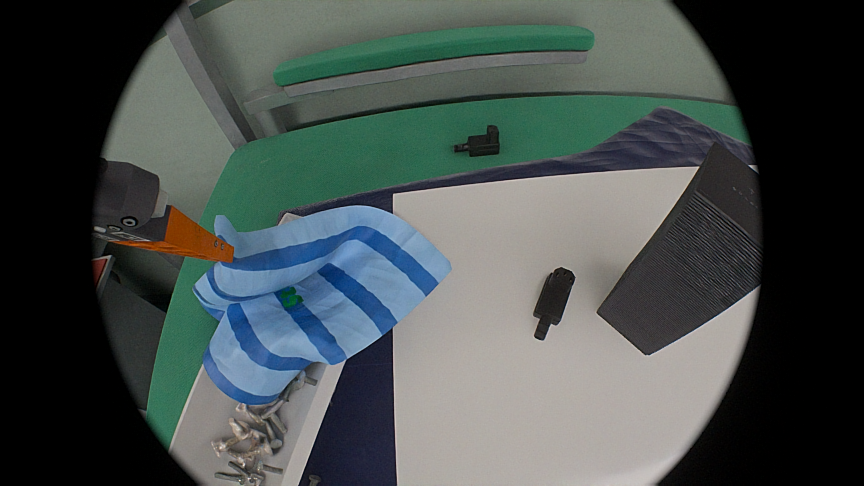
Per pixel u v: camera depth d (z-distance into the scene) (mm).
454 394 265
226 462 224
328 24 458
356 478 226
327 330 240
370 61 430
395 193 419
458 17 467
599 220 354
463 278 333
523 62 453
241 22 421
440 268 298
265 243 236
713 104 497
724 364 224
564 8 444
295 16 435
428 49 423
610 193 377
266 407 256
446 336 298
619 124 464
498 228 365
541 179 403
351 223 290
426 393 268
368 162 467
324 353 232
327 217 271
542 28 433
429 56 432
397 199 411
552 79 572
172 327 334
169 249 149
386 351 296
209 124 586
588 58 526
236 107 518
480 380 269
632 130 450
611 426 223
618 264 317
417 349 294
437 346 293
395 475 226
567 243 342
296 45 481
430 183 422
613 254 325
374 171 453
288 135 549
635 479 188
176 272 1129
